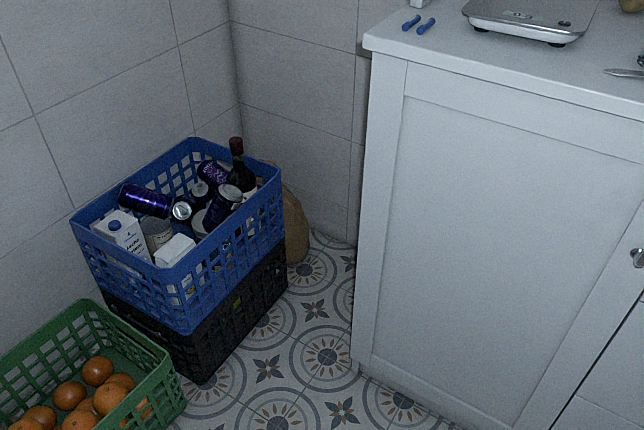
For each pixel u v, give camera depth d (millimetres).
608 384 823
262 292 1368
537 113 628
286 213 1439
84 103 1081
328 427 1192
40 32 945
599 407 865
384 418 1210
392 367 1149
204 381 1267
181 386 1267
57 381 1236
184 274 1022
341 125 1370
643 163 594
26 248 1090
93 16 1025
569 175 660
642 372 771
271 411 1220
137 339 1155
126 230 1101
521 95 626
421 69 679
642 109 550
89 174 1160
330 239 1666
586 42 667
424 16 731
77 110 1073
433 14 738
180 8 1210
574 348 818
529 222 736
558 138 632
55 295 1205
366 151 816
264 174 1269
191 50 1291
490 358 958
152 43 1177
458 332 965
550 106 614
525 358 906
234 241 1145
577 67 611
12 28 900
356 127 1346
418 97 707
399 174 817
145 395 1059
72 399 1167
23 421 1065
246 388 1265
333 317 1430
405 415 1216
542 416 961
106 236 1094
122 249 1018
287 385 1272
